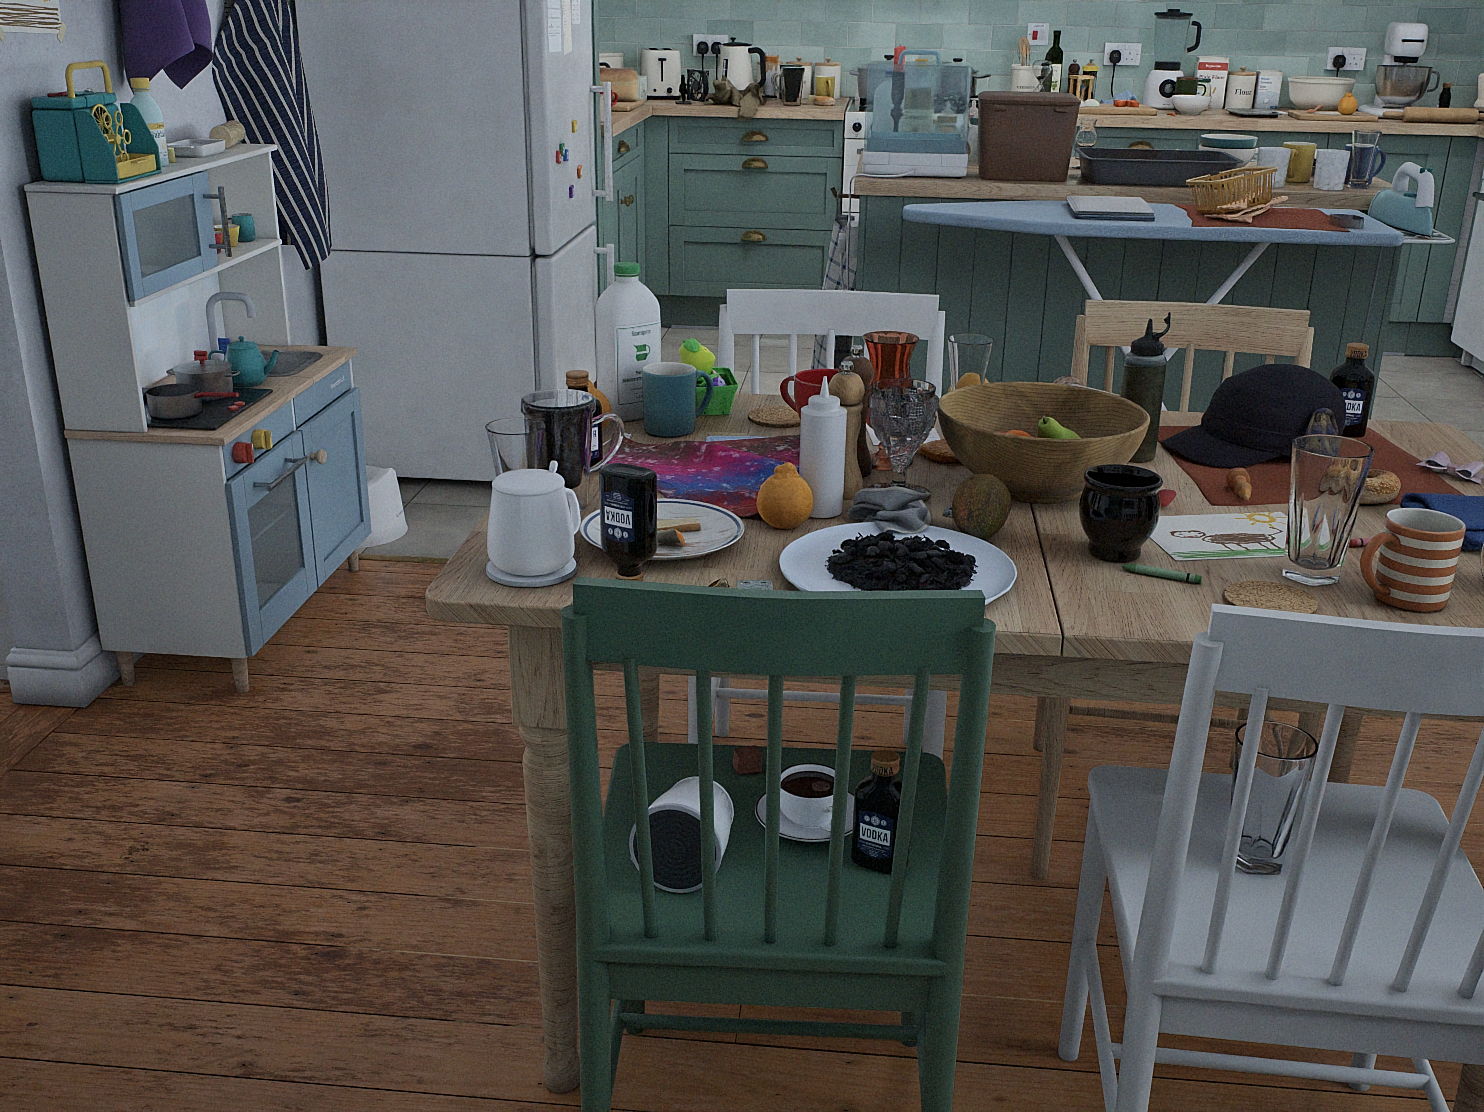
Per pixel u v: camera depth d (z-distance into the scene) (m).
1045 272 3.763
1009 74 6.110
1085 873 1.894
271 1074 1.964
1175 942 1.525
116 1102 1.912
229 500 2.812
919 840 1.697
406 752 2.776
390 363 4.041
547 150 3.784
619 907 1.566
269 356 3.366
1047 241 3.734
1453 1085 1.981
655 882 1.592
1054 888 2.395
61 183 2.635
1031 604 1.605
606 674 3.098
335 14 3.707
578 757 1.389
